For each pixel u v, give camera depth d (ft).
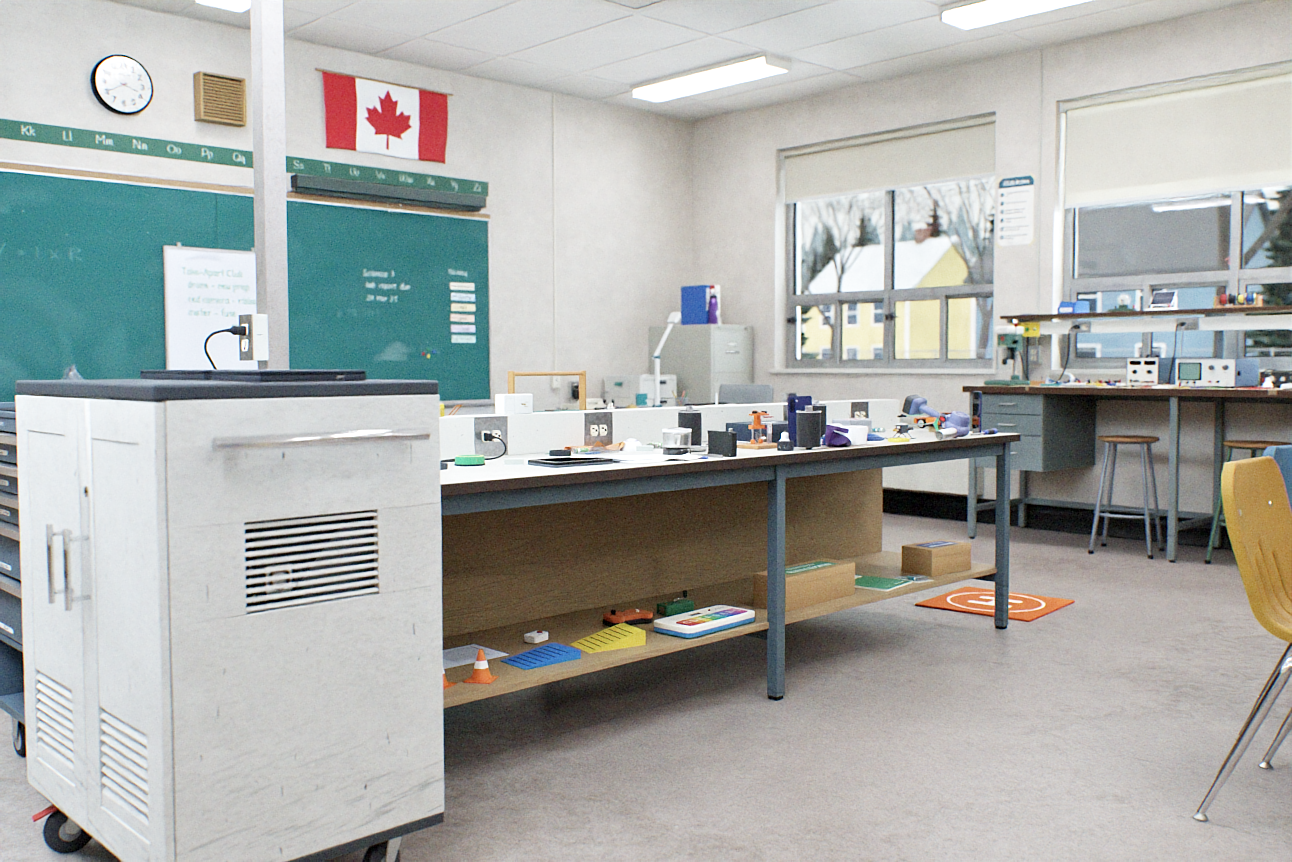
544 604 11.887
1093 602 16.417
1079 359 23.406
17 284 19.262
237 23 21.499
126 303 20.483
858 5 20.484
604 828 8.469
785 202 28.462
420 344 24.701
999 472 14.685
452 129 25.116
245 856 6.624
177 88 21.007
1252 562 8.619
